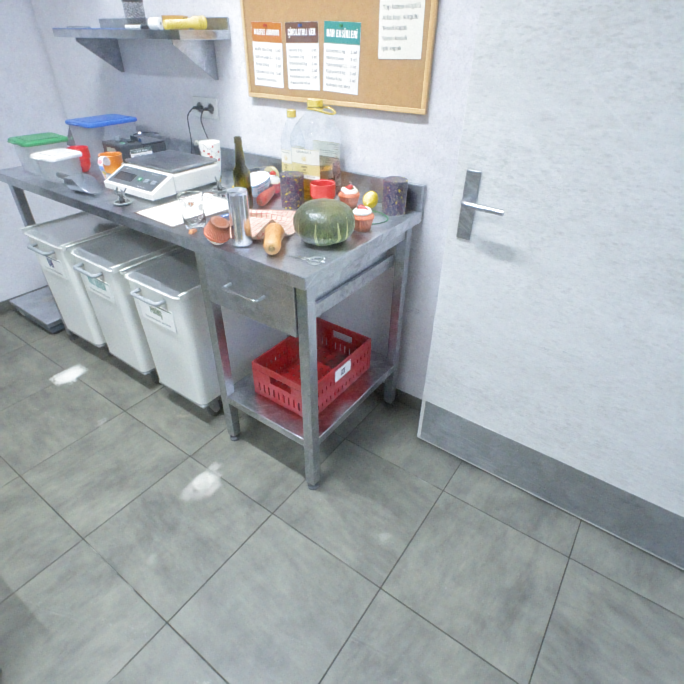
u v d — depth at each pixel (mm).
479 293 1445
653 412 1285
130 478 1748
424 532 1568
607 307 1232
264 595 1389
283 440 1915
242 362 2017
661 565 1476
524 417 1554
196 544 1526
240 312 1444
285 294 1276
